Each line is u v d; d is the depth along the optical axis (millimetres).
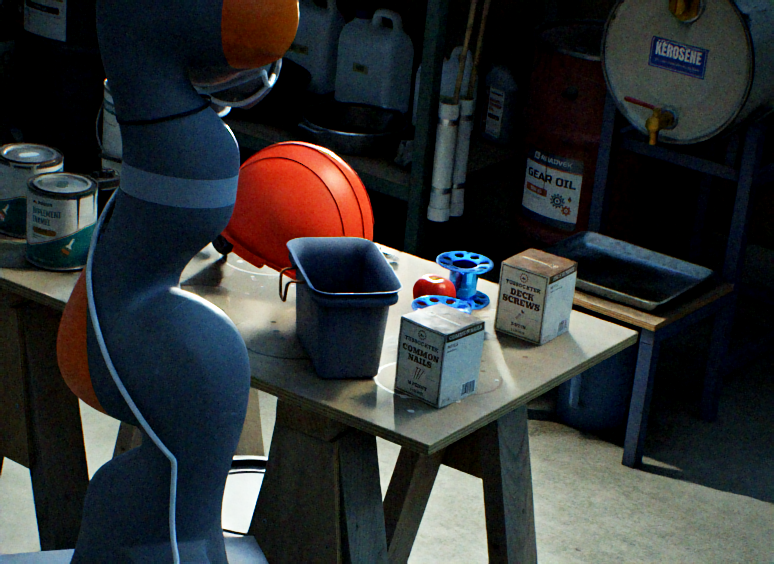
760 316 5224
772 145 5074
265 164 3147
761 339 4805
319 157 3143
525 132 5053
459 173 5030
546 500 4269
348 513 2911
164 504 2500
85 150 6002
